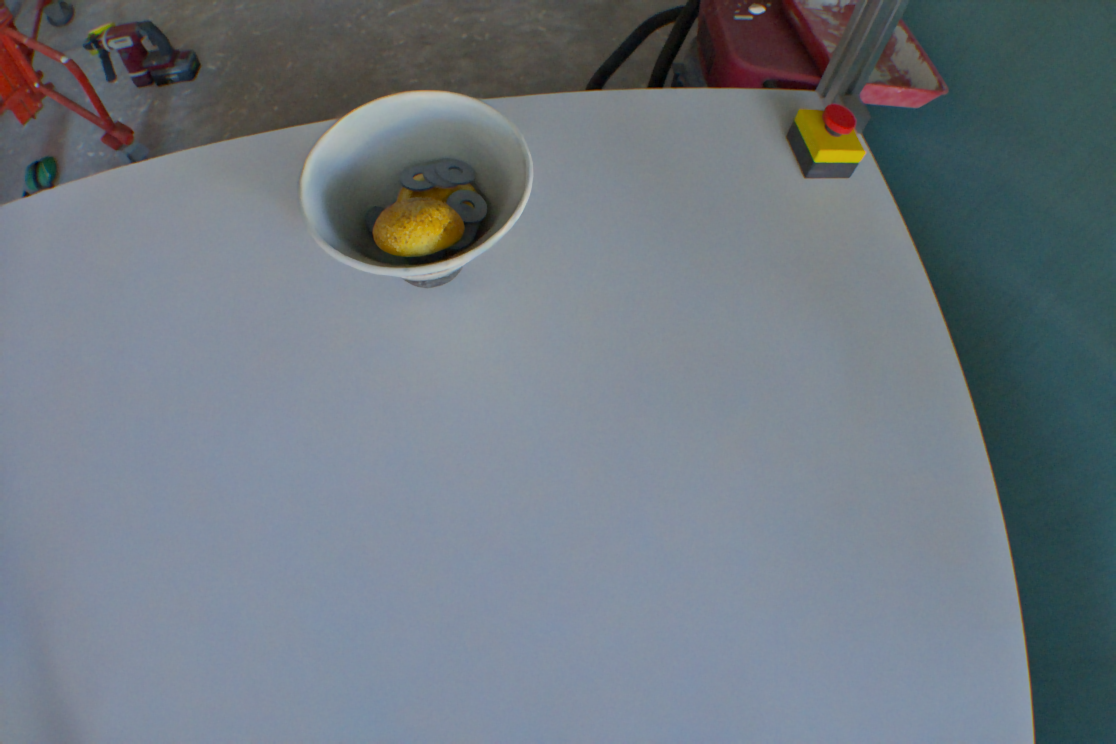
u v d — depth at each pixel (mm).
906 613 542
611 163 718
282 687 504
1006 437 1070
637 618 541
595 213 691
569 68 1787
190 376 607
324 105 1710
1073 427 891
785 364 634
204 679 500
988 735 488
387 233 513
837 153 682
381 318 637
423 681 514
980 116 1009
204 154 713
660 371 627
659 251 677
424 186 579
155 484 564
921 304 670
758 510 579
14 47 1345
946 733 493
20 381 595
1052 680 893
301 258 660
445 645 527
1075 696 822
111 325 624
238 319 632
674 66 1286
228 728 484
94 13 1948
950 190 1145
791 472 593
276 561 546
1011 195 978
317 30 1841
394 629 530
